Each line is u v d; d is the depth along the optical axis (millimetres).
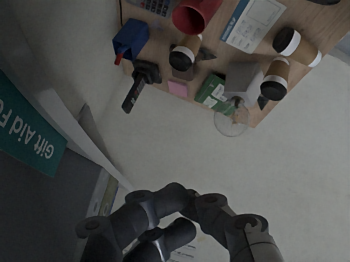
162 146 816
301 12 499
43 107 136
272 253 82
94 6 420
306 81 1270
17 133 124
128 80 835
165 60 712
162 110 866
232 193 874
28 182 221
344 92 1374
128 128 773
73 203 260
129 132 770
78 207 263
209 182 851
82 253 52
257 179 943
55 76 369
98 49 540
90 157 277
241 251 82
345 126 1273
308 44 535
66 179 266
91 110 631
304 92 1233
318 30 534
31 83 110
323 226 986
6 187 189
